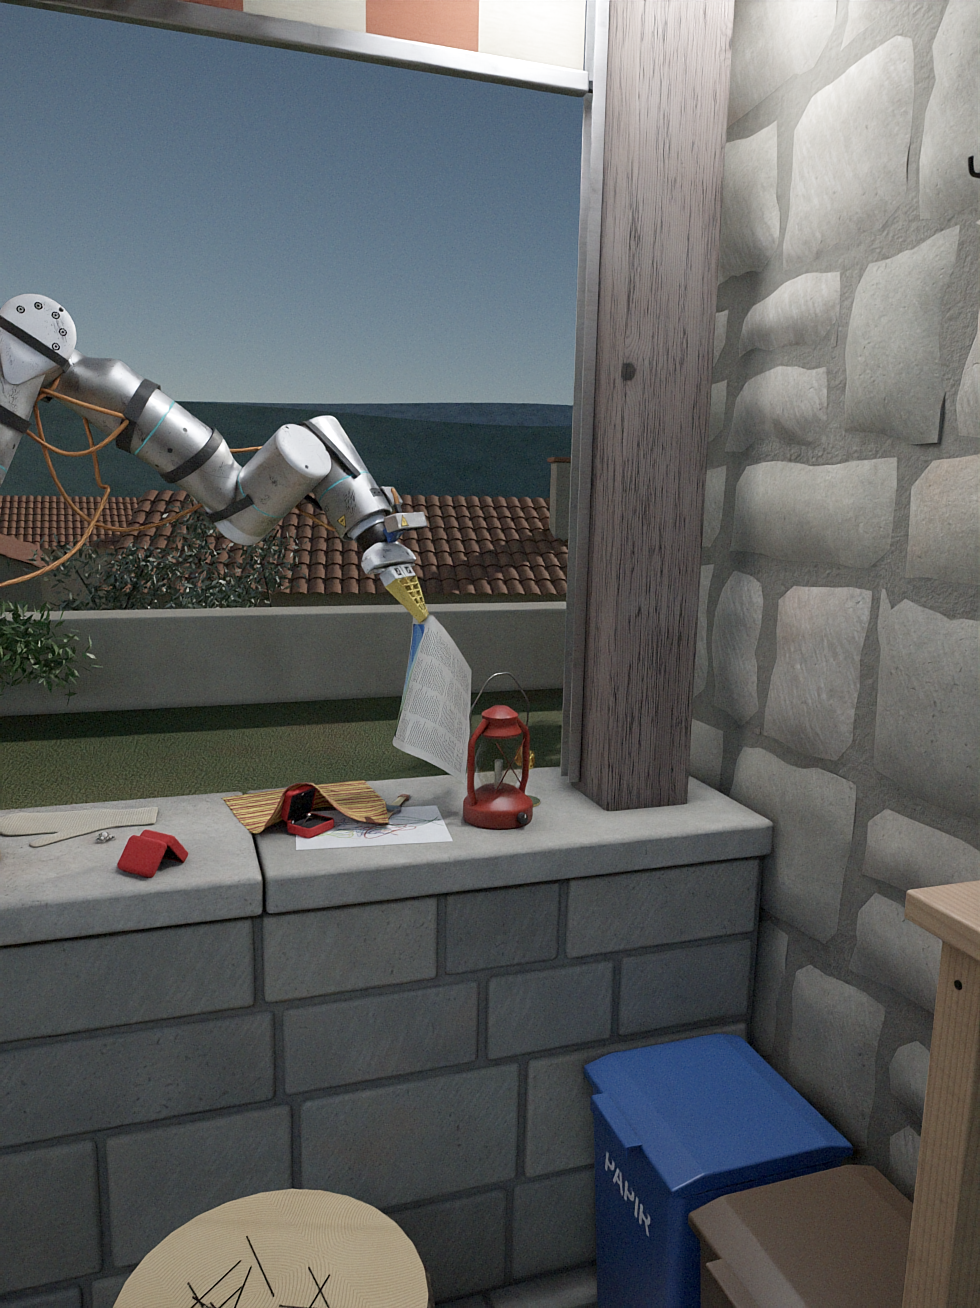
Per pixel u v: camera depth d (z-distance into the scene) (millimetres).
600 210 1541
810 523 1479
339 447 1535
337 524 1535
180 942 1316
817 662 1476
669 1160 1299
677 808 1635
